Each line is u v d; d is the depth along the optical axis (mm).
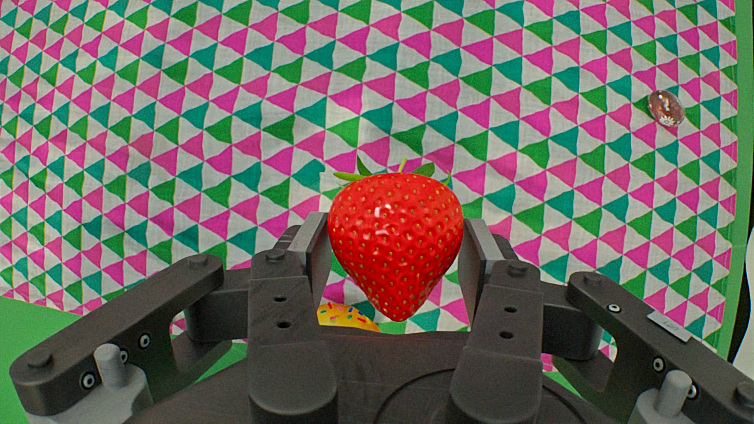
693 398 64
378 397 66
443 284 333
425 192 127
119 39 333
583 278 104
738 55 316
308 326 73
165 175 337
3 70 338
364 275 131
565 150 326
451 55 326
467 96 327
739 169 322
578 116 324
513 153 327
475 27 324
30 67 337
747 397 57
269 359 60
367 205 126
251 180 335
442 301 333
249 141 329
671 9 316
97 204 340
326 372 58
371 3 325
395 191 126
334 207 136
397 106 324
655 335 79
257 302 80
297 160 331
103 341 71
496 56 324
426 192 128
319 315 292
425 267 129
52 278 345
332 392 55
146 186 338
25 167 342
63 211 342
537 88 324
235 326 107
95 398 67
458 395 55
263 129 325
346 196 131
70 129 338
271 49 330
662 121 307
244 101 325
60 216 342
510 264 108
